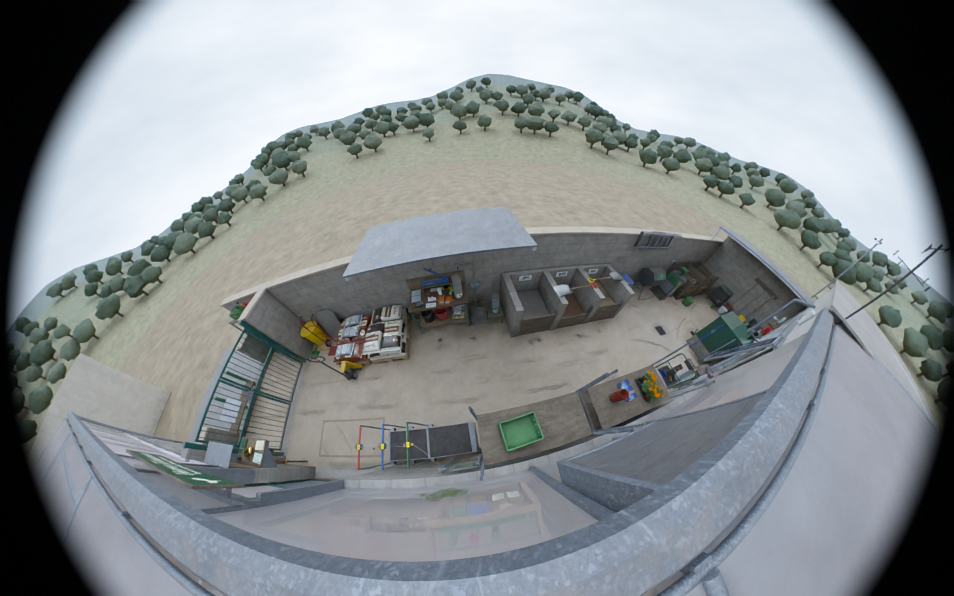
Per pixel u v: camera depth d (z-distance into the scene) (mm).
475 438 2647
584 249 3523
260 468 1450
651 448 646
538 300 4001
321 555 204
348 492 1287
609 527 229
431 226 2319
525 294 4110
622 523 224
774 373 711
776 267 2160
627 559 159
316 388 3237
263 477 1399
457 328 4092
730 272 3647
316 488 1115
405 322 3992
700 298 4511
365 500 1095
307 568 156
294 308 3265
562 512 620
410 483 1515
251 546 150
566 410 1889
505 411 1928
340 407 3030
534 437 1735
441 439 2605
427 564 223
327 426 2792
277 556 156
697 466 267
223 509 394
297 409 2933
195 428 2228
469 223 2315
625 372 3282
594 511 505
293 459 2344
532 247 1977
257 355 3246
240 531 179
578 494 701
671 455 478
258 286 2674
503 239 2025
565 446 1828
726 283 3846
